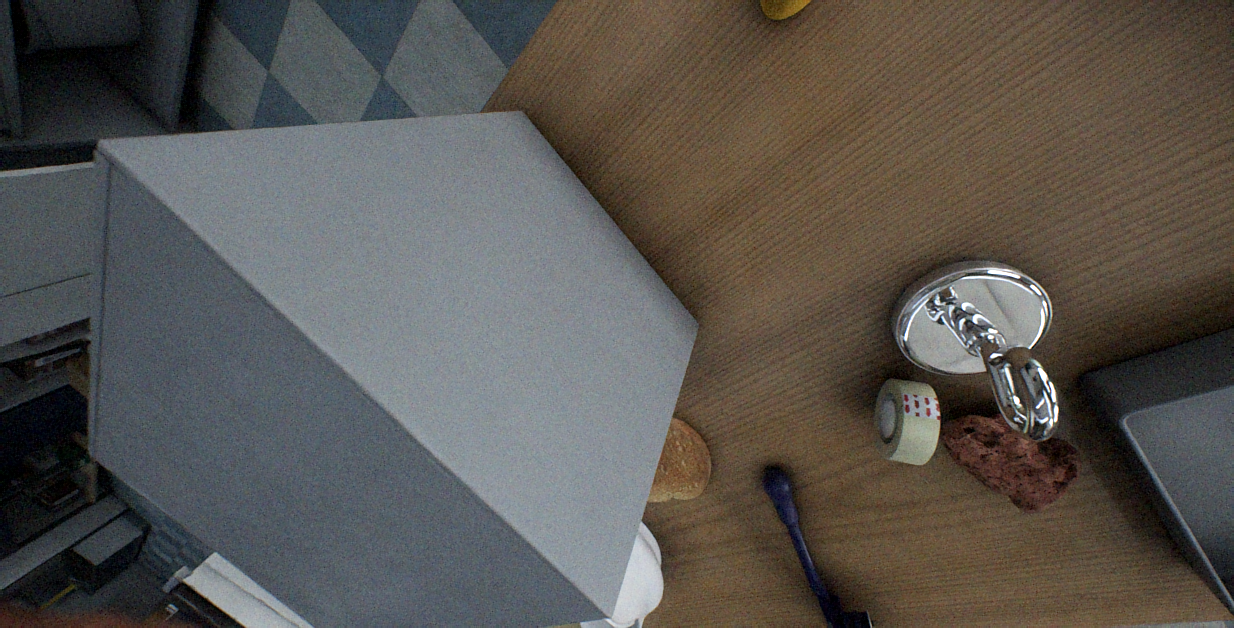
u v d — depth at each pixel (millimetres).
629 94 258
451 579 165
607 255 264
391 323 135
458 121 219
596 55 254
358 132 165
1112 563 310
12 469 3505
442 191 183
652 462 195
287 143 140
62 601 4634
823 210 256
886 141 229
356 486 151
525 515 135
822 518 378
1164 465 262
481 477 131
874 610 415
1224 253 209
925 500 334
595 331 214
